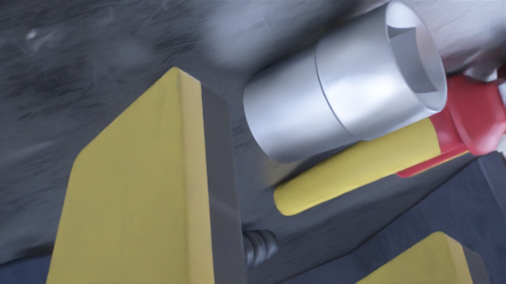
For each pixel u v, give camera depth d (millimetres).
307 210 591
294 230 648
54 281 119
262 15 256
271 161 423
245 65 288
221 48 266
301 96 280
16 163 286
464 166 695
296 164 451
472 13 335
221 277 101
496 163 674
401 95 267
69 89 249
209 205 107
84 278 114
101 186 121
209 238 103
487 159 674
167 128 115
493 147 408
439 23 330
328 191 448
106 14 216
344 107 274
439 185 738
